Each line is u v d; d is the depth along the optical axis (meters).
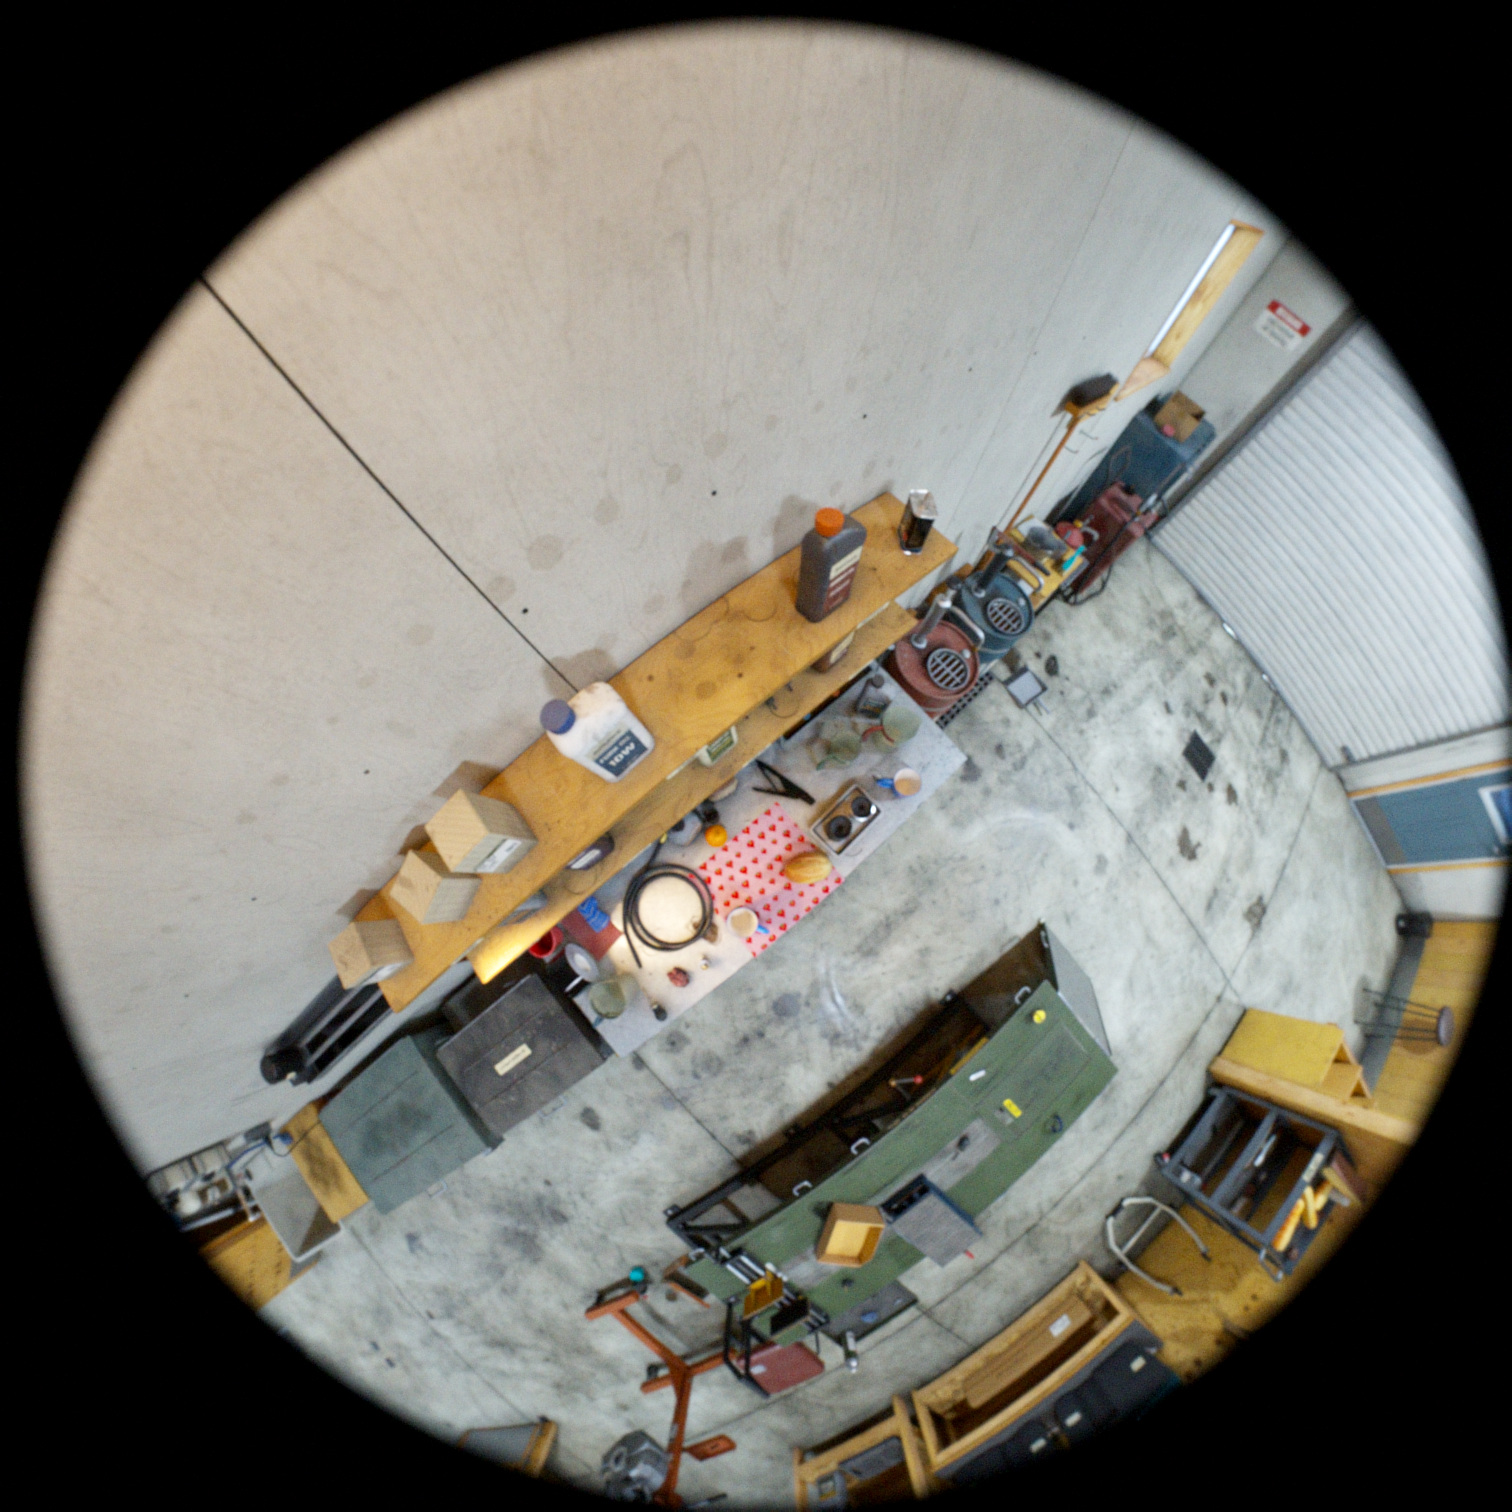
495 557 0.396
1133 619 2.653
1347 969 1.952
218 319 0.095
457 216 0.139
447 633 0.421
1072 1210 1.707
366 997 0.813
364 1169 1.049
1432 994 1.481
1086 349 0.798
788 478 0.622
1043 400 0.924
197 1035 0.426
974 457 0.977
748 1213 1.786
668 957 1.315
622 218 0.197
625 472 0.426
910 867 2.256
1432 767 1.551
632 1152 1.874
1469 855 1.400
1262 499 1.881
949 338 0.526
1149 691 2.513
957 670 1.641
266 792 0.344
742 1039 2.047
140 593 0.148
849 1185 1.395
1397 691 1.619
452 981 1.373
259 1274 1.002
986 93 0.179
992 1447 0.880
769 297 0.329
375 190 0.101
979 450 0.959
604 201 0.180
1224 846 2.244
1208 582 2.621
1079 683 2.516
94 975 0.220
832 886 1.366
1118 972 2.081
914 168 0.245
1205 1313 0.983
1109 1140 1.816
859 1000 2.094
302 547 0.234
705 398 0.405
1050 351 0.717
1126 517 1.912
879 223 0.296
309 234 0.097
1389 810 1.984
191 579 0.175
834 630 0.762
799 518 0.738
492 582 0.418
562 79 0.098
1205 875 2.202
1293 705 2.456
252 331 0.113
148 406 0.094
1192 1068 1.891
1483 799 1.232
